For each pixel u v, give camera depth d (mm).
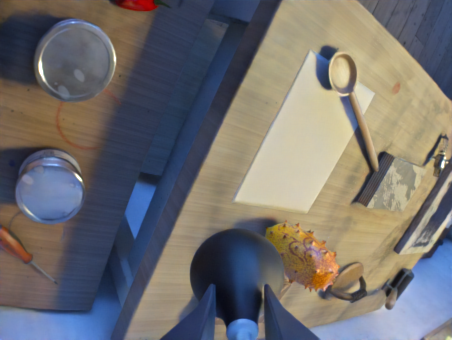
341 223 577
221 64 459
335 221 564
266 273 192
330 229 569
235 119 362
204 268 196
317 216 529
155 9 355
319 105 410
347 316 863
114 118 398
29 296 460
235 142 377
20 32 296
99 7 325
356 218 596
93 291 517
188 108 1041
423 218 727
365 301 872
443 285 1557
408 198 620
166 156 1090
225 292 181
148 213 554
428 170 658
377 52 413
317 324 780
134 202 990
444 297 1402
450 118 604
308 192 485
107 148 412
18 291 445
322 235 566
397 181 561
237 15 422
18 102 330
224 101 358
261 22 332
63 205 366
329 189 508
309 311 711
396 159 522
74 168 362
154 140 1040
